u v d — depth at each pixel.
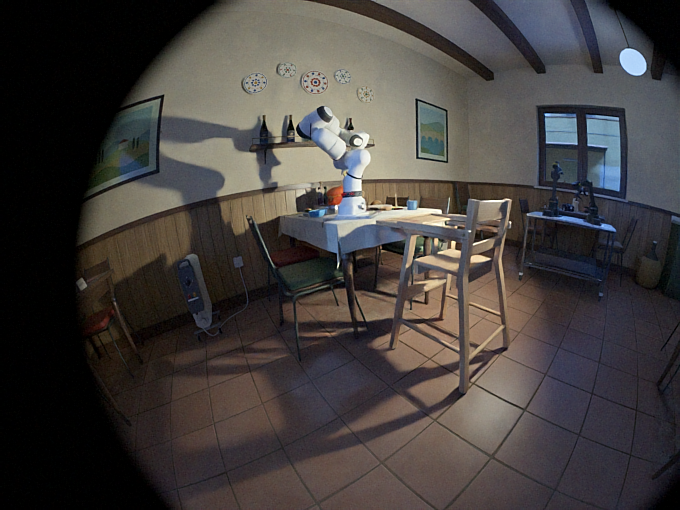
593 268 1.820
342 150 1.118
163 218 1.154
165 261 1.243
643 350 1.068
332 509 0.498
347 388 1.074
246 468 0.566
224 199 1.521
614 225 2.394
